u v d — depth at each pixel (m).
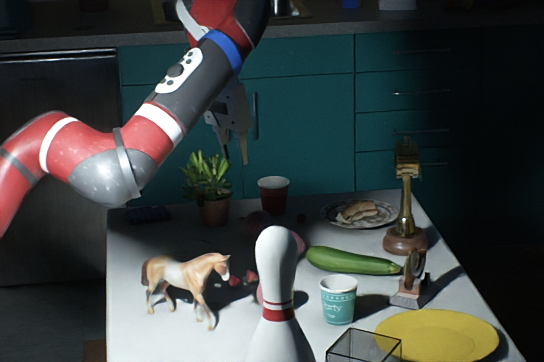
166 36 4.025
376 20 4.102
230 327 2.366
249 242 2.762
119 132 2.042
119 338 2.334
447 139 4.320
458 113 4.292
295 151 4.261
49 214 4.180
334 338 2.312
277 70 4.154
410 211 2.677
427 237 2.765
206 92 2.092
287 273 1.829
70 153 2.030
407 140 2.623
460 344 2.275
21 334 3.994
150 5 4.424
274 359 1.855
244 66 4.135
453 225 4.508
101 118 4.090
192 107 2.075
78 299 4.234
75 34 4.014
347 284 2.385
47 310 4.158
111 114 4.090
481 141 4.339
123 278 2.594
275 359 1.855
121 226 2.872
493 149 4.356
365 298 2.473
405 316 2.359
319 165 4.291
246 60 4.129
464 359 2.209
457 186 4.386
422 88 4.244
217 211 2.834
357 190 4.341
